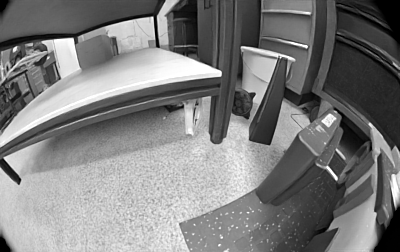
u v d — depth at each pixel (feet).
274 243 0.475
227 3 0.514
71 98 0.620
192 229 0.656
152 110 1.875
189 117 1.282
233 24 0.635
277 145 1.235
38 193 0.553
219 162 1.123
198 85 0.814
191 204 0.821
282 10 1.253
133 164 1.105
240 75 3.346
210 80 0.822
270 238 0.516
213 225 0.672
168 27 6.603
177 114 1.766
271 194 0.649
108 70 1.213
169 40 7.291
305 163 0.409
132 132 1.478
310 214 0.550
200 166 1.097
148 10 2.953
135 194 0.865
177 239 0.605
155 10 2.828
